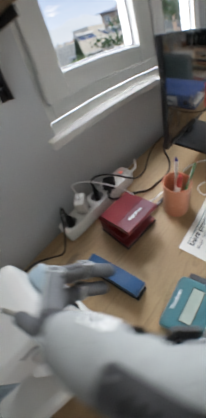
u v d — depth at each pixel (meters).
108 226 0.479
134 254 0.467
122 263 0.459
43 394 0.239
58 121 0.518
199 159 0.629
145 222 0.498
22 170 0.435
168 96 0.434
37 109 0.393
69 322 0.073
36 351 0.156
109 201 0.569
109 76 0.585
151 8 0.532
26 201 0.480
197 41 0.423
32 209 0.506
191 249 0.438
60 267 0.151
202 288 0.337
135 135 0.708
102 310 0.395
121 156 0.700
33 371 0.174
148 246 0.472
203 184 0.556
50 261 0.505
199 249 0.433
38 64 0.388
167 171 0.614
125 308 0.388
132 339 0.061
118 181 0.582
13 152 0.398
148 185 0.603
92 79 0.524
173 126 0.518
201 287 0.339
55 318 0.078
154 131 0.794
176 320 0.312
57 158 0.498
